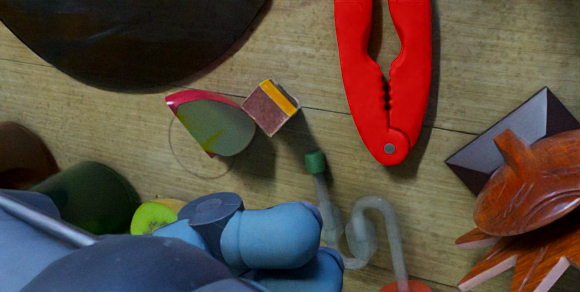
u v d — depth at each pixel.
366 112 0.224
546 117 0.196
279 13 0.234
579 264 0.143
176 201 0.288
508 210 0.162
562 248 0.156
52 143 0.339
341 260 0.105
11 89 0.332
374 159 0.247
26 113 0.337
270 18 0.237
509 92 0.209
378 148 0.229
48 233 0.052
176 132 0.291
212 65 0.261
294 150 0.264
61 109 0.321
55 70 0.308
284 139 0.263
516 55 0.201
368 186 0.255
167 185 0.312
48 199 0.066
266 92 0.228
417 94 0.213
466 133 0.224
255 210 0.090
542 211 0.148
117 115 0.303
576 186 0.143
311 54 0.237
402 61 0.209
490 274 0.183
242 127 0.251
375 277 0.279
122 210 0.340
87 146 0.326
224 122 0.239
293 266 0.088
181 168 0.301
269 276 0.100
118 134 0.310
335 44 0.230
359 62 0.216
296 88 0.247
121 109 0.300
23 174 0.368
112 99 0.299
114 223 0.349
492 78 0.209
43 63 0.310
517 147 0.177
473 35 0.205
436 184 0.240
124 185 0.328
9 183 0.380
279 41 0.240
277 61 0.245
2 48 0.319
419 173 0.241
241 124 0.248
